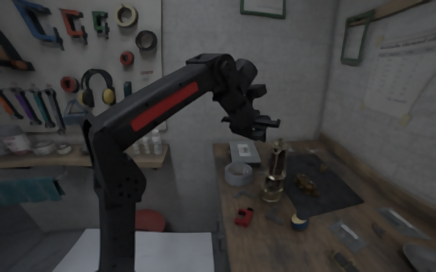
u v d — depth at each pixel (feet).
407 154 1.773
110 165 0.615
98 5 2.279
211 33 2.746
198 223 4.434
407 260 1.301
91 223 4.158
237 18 2.685
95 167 0.732
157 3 2.388
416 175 1.706
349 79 2.662
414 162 1.717
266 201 2.003
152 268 1.301
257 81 3.151
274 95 3.287
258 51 2.941
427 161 1.628
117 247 0.763
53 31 2.344
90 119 0.646
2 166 2.508
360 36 2.319
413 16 1.748
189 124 3.331
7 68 2.489
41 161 2.543
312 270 1.199
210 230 4.605
